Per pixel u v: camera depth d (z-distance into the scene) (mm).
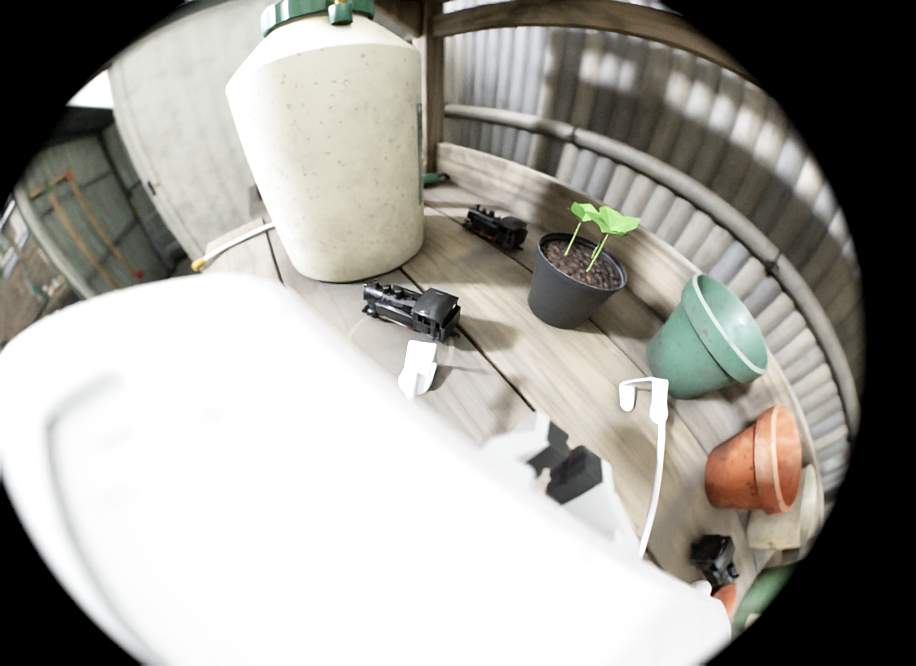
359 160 159
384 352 224
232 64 343
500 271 286
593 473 60
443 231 338
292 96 96
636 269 248
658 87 117
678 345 161
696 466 141
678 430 166
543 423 72
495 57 285
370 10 56
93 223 615
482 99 421
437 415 189
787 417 66
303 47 62
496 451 50
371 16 66
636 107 186
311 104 105
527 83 302
